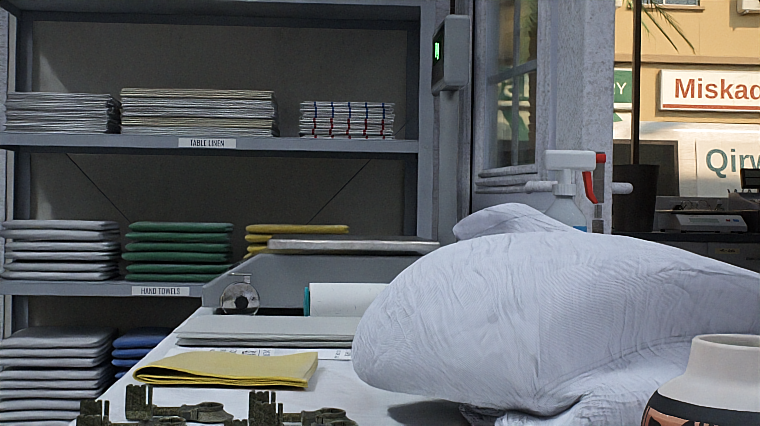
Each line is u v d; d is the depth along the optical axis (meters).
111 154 3.062
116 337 2.997
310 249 1.550
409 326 0.731
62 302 3.055
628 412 0.636
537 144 2.436
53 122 2.704
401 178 3.108
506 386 0.686
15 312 3.027
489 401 0.712
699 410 0.462
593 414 0.636
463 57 1.629
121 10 2.997
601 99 2.158
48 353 2.673
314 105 2.740
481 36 2.864
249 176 3.084
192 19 3.046
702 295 0.689
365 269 1.561
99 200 3.061
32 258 2.715
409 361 0.733
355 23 3.072
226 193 3.080
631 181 5.146
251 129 2.691
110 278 2.840
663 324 0.694
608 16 2.160
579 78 2.179
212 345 1.226
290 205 3.091
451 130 1.705
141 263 2.807
